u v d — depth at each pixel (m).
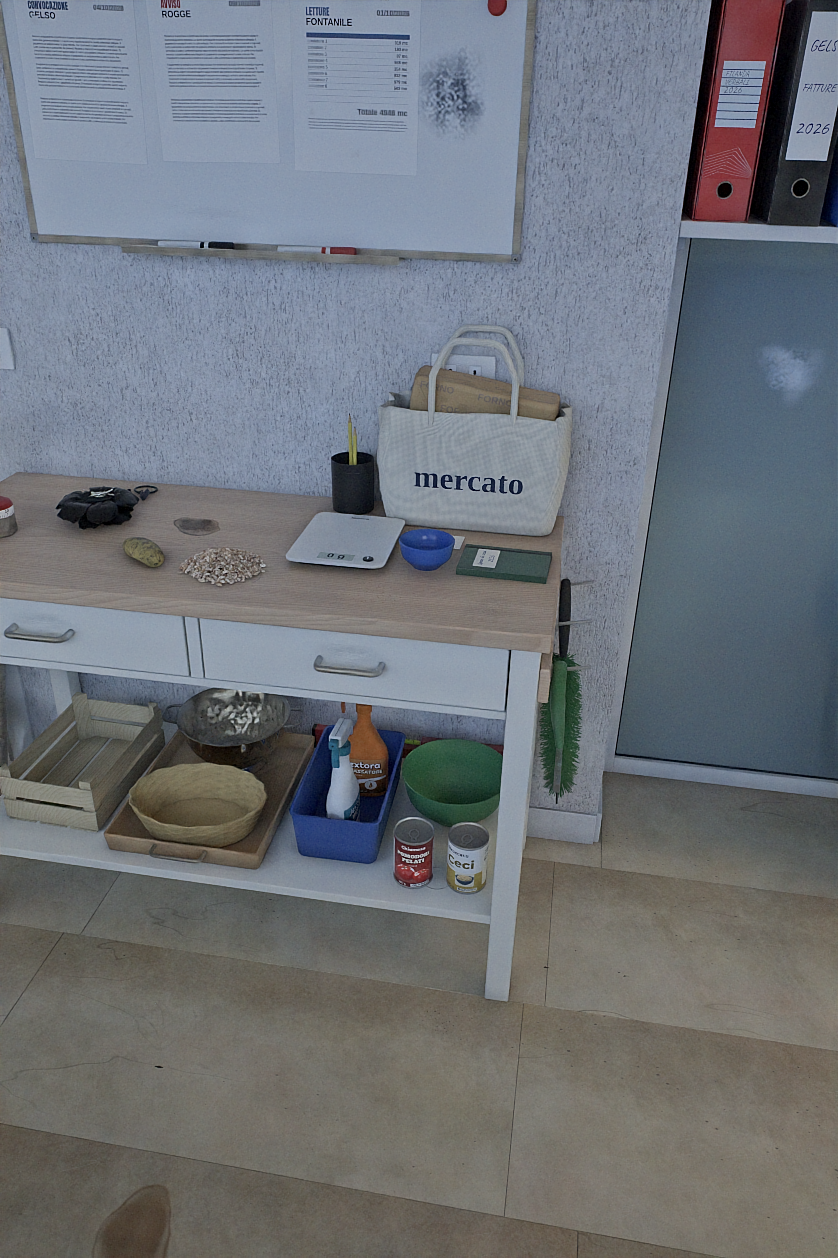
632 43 1.434
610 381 1.675
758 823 2.236
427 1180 1.459
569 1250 1.372
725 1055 1.670
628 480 1.754
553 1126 1.543
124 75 1.565
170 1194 1.431
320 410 1.791
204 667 1.520
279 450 1.844
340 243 1.632
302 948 1.865
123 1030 1.687
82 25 1.540
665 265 1.572
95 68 1.567
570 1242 1.382
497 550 1.607
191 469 1.895
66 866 2.055
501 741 2.078
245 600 1.444
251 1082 1.601
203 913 1.942
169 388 1.822
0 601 1.526
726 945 1.897
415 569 1.560
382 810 1.751
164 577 1.510
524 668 1.417
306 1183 1.451
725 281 1.838
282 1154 1.491
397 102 1.515
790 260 1.802
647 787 2.350
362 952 1.859
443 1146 1.508
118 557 1.576
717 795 2.328
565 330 1.647
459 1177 1.464
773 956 1.874
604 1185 1.458
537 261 1.602
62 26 1.546
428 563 1.529
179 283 1.723
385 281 1.660
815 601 2.114
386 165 1.562
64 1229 1.382
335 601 1.448
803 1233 1.401
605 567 1.843
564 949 1.878
